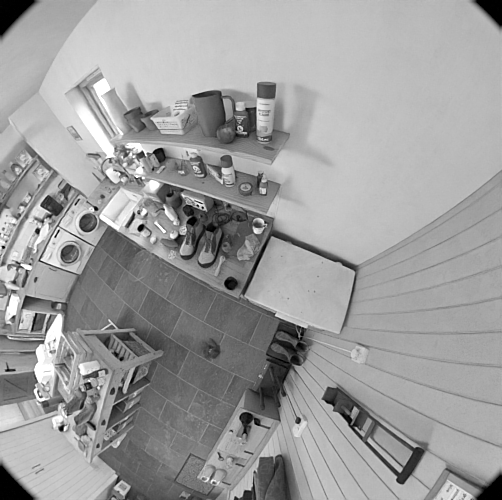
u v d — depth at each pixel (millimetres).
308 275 1072
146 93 483
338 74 264
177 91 465
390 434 210
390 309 612
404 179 434
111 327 1607
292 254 1131
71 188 1469
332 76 277
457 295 278
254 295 1024
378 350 557
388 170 449
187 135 529
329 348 1010
